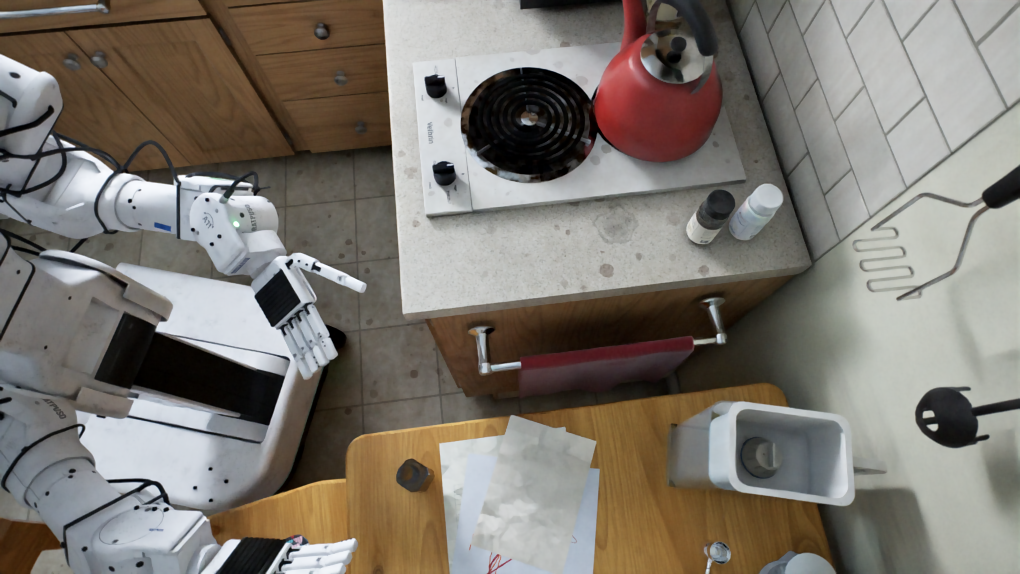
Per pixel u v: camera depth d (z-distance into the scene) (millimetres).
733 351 1253
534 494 928
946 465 682
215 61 1463
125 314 983
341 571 665
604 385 1164
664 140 874
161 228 902
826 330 895
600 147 955
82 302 859
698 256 903
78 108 1555
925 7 632
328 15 1376
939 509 702
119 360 972
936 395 594
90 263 881
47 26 1304
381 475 936
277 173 1969
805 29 855
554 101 1009
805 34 855
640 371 1157
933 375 686
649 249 906
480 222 918
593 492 931
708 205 816
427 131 961
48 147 907
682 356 1005
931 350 685
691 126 863
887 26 691
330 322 1791
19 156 738
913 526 751
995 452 612
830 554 907
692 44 837
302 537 1165
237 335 1383
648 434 965
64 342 840
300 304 838
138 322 999
